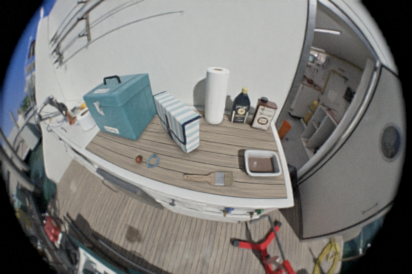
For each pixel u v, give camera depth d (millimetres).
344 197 357
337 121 952
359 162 303
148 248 684
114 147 495
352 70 616
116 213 888
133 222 863
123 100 398
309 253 419
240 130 605
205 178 405
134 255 584
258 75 549
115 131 519
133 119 485
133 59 595
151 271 485
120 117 432
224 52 508
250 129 612
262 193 362
